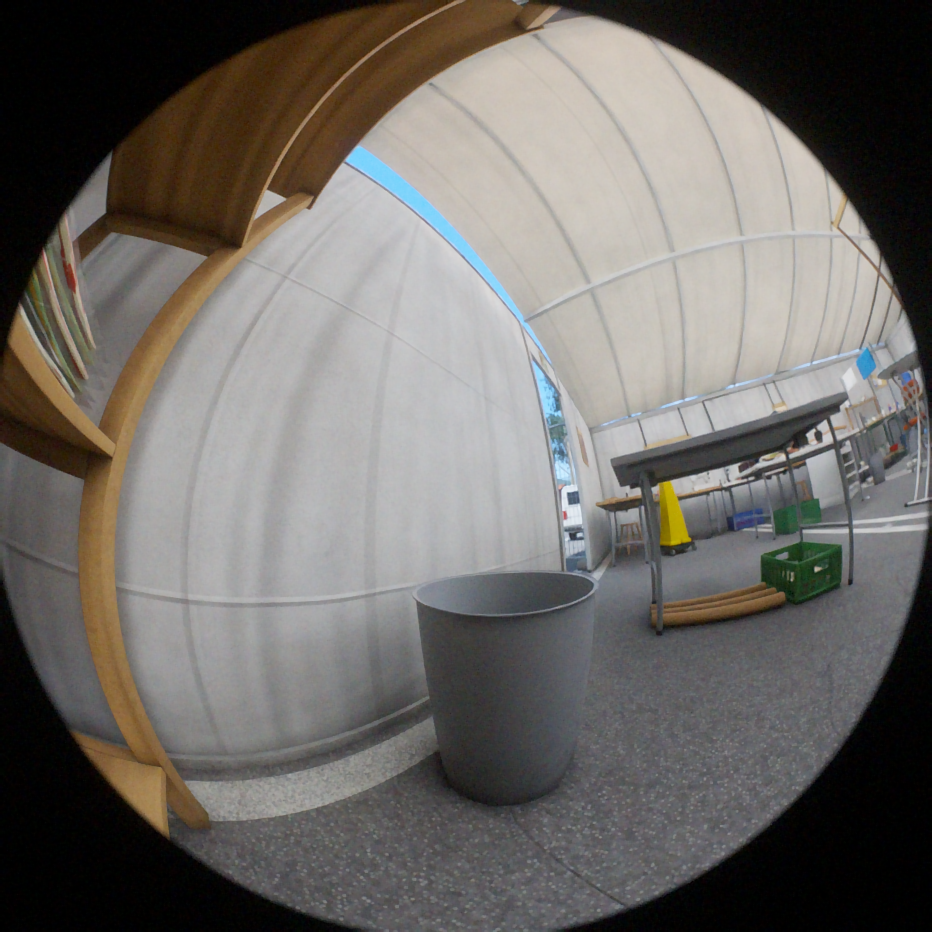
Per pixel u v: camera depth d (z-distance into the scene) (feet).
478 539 2.588
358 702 1.101
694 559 4.832
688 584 3.202
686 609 2.035
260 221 0.672
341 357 1.703
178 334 0.492
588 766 0.590
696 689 0.810
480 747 0.595
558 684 0.661
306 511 1.296
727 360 7.212
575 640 0.735
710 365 7.953
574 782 0.498
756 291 3.461
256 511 1.056
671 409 11.054
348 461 1.604
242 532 0.964
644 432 12.164
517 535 3.319
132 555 0.408
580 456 9.139
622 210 3.949
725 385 8.536
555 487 5.101
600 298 7.334
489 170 3.833
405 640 1.564
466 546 2.398
